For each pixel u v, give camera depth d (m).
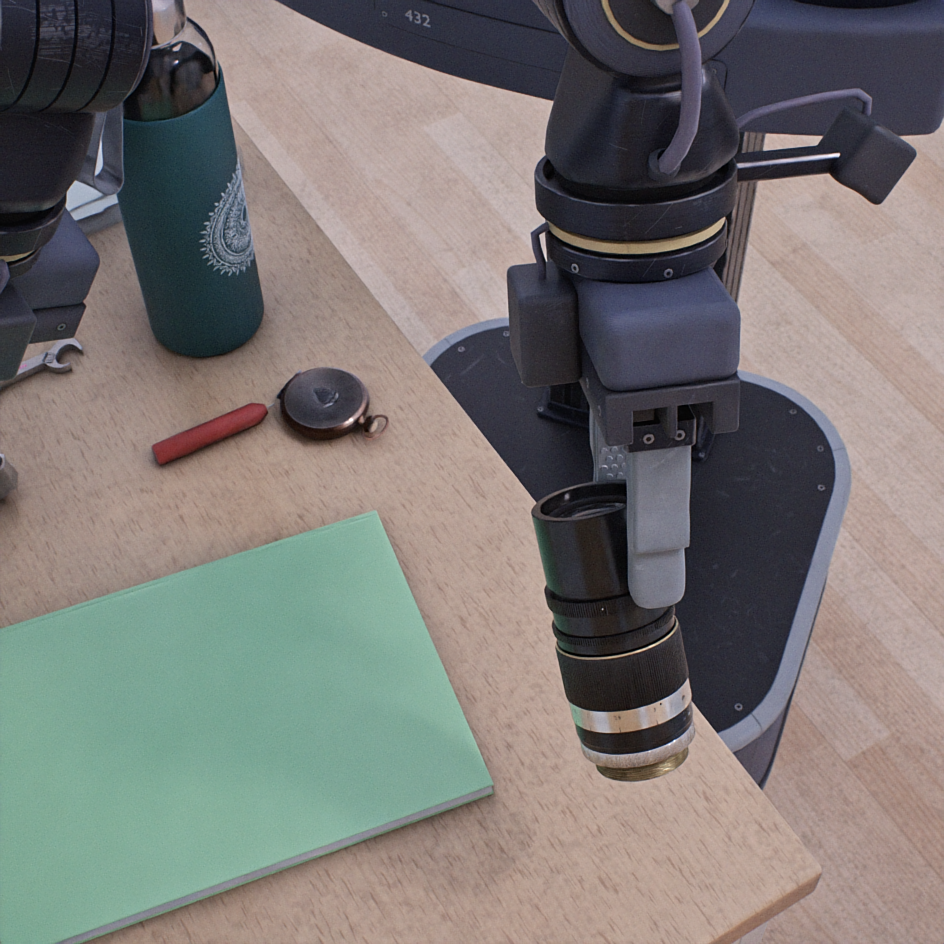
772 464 1.609
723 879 0.717
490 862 0.723
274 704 0.763
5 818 0.729
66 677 0.774
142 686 0.770
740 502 1.580
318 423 0.867
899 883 1.598
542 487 1.595
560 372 0.565
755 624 1.494
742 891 0.713
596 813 0.737
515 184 2.232
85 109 0.574
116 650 0.782
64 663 0.778
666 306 0.519
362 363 0.908
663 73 0.496
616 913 0.708
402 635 0.785
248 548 0.831
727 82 0.906
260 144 2.290
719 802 0.740
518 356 0.568
